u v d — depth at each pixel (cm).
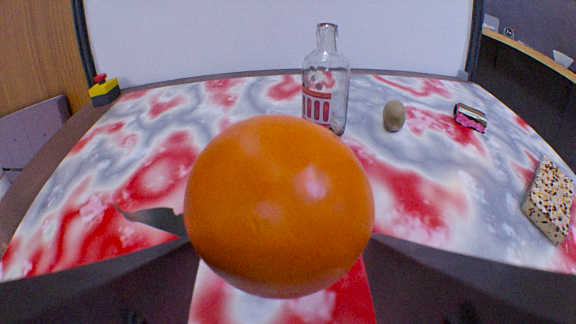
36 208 24.1
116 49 56.2
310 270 5.9
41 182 29.3
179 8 52.1
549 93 76.3
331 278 6.4
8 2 43.9
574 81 41.7
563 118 68.2
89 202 26.1
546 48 68.6
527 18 74.6
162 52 58.8
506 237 18.5
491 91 128.6
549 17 56.8
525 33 81.4
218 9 53.4
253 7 53.8
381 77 58.1
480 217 21.7
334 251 6.0
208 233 6.2
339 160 6.7
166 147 35.9
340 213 6.1
